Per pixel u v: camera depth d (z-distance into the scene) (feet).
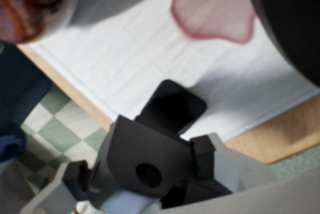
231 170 0.252
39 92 2.955
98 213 3.542
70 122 4.409
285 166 0.688
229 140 0.624
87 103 0.546
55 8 0.237
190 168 0.321
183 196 0.383
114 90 0.511
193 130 0.597
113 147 0.258
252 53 0.416
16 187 4.125
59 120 4.378
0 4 0.181
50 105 4.070
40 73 2.786
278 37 0.258
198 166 0.295
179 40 0.411
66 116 4.285
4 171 3.684
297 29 0.243
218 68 0.453
